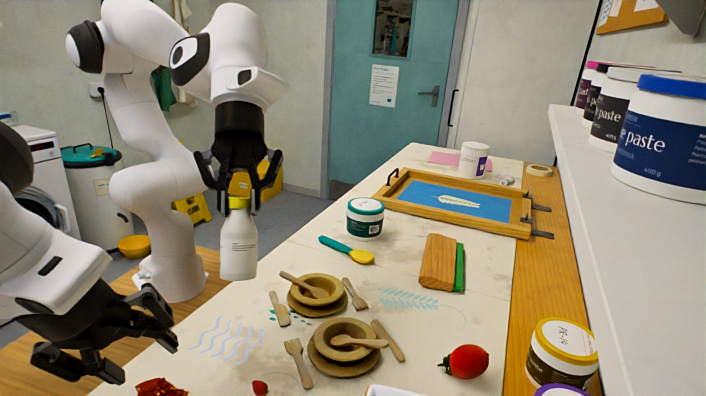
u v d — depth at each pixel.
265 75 0.590
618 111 0.467
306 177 3.605
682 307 0.196
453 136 2.302
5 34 2.102
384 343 0.695
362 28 2.977
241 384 0.660
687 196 0.337
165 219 1.016
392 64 2.991
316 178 3.571
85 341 0.435
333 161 3.451
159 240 1.046
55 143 1.904
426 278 0.951
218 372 0.679
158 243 1.051
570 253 1.188
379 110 3.150
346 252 1.068
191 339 0.743
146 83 1.001
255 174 0.614
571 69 1.984
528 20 1.976
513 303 0.934
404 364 0.731
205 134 3.623
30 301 0.339
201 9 3.278
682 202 0.340
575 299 0.970
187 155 1.045
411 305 0.893
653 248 0.254
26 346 0.924
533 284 1.016
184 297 1.118
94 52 0.865
